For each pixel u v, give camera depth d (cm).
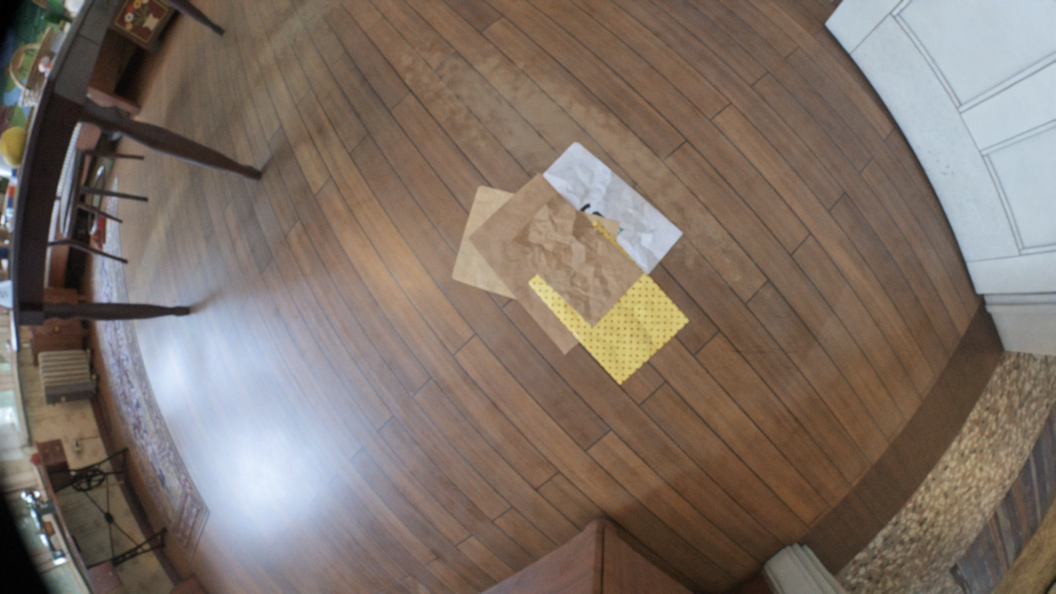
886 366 71.2
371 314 71.9
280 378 70.5
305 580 65.4
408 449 69.9
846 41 73.6
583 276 71.9
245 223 73.4
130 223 73.8
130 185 75.3
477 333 71.7
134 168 75.9
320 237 73.0
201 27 80.7
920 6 47.7
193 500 65.1
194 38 80.3
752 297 72.2
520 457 70.0
